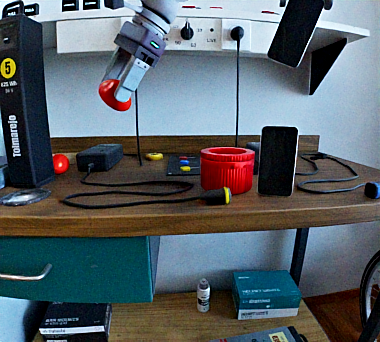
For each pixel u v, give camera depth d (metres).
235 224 0.357
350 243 1.110
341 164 0.689
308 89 0.902
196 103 0.880
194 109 0.884
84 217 0.334
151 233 0.349
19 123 0.416
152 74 0.840
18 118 0.414
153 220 0.344
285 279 0.947
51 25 0.572
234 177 0.414
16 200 0.377
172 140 0.876
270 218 0.360
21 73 0.395
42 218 0.329
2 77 0.395
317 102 0.918
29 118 0.425
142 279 0.400
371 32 0.862
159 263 1.036
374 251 1.144
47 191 0.427
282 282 0.930
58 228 0.334
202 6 0.796
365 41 0.870
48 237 0.366
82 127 0.864
